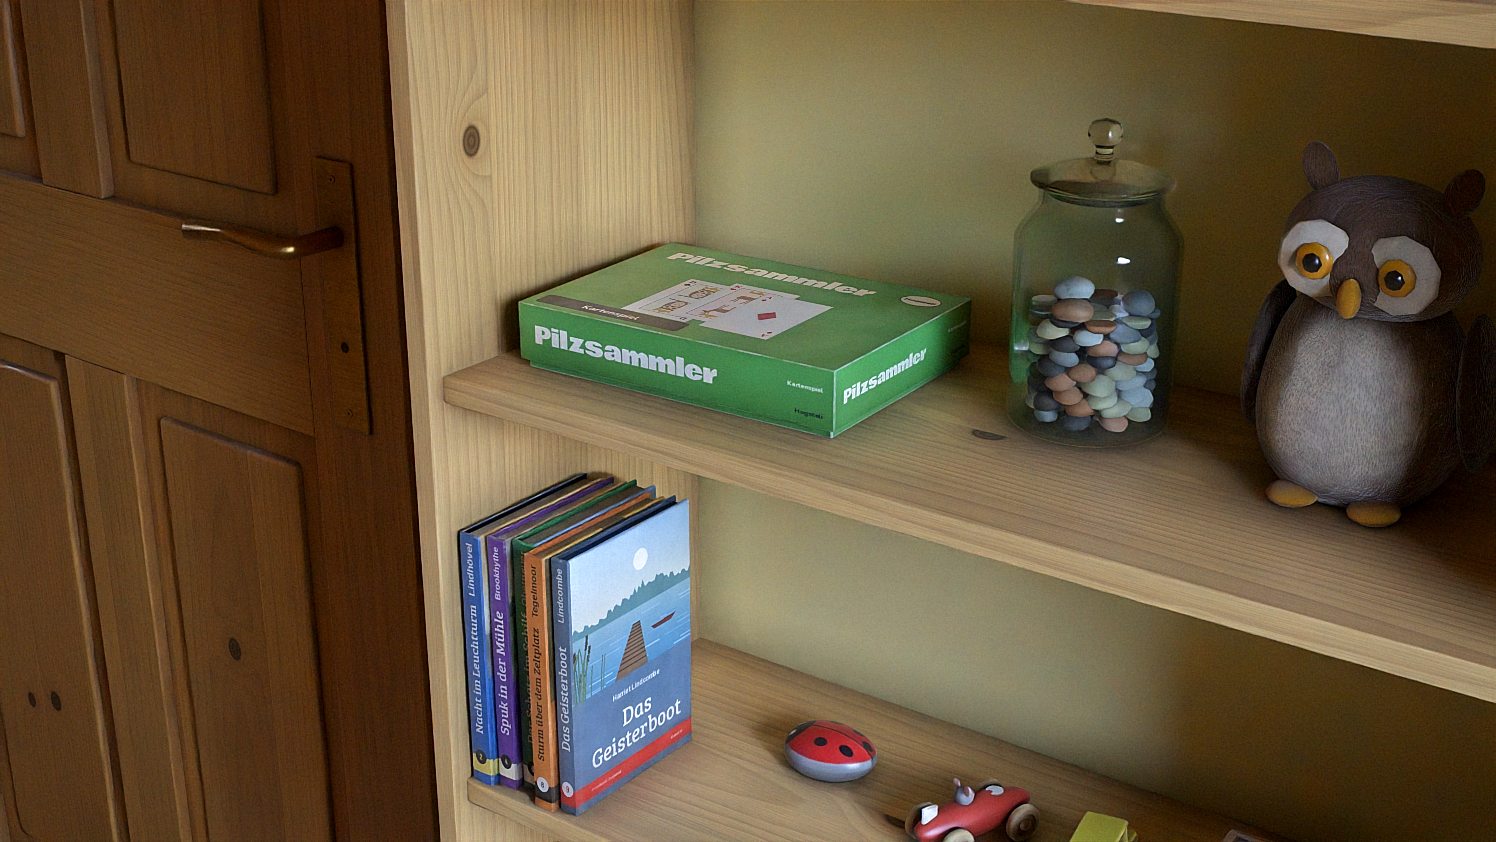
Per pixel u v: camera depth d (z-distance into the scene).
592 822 1.320
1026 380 1.256
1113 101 1.221
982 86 1.273
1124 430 1.173
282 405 1.611
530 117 1.279
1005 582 1.379
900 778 1.372
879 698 1.480
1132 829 1.268
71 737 2.006
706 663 1.531
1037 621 1.372
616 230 1.377
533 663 1.297
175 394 1.724
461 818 1.377
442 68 1.204
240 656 1.768
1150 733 1.343
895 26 1.299
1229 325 1.218
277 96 1.522
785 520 1.484
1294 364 1.045
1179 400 1.221
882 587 1.447
